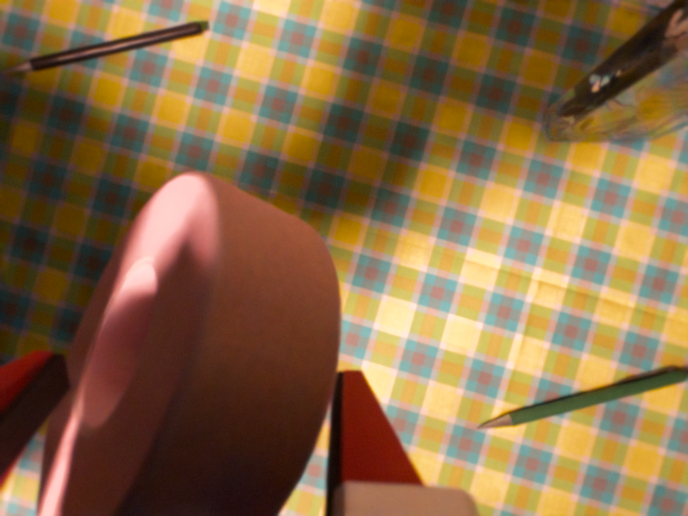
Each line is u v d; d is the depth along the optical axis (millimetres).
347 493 59
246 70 348
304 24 347
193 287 72
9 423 78
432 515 57
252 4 348
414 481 65
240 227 78
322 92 347
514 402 344
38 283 353
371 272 346
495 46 343
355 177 346
